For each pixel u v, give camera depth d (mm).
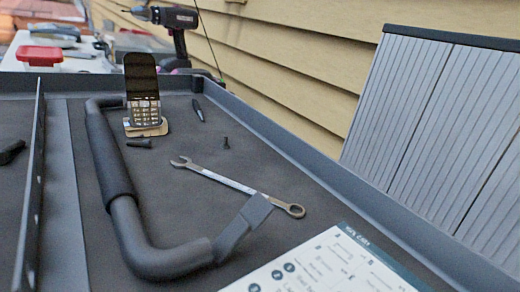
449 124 346
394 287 245
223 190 336
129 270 221
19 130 390
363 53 551
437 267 270
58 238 236
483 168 321
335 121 621
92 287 204
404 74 387
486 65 313
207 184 342
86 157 354
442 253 265
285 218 307
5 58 889
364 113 443
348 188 349
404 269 266
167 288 212
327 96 640
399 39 390
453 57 338
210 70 1140
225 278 228
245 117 534
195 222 280
